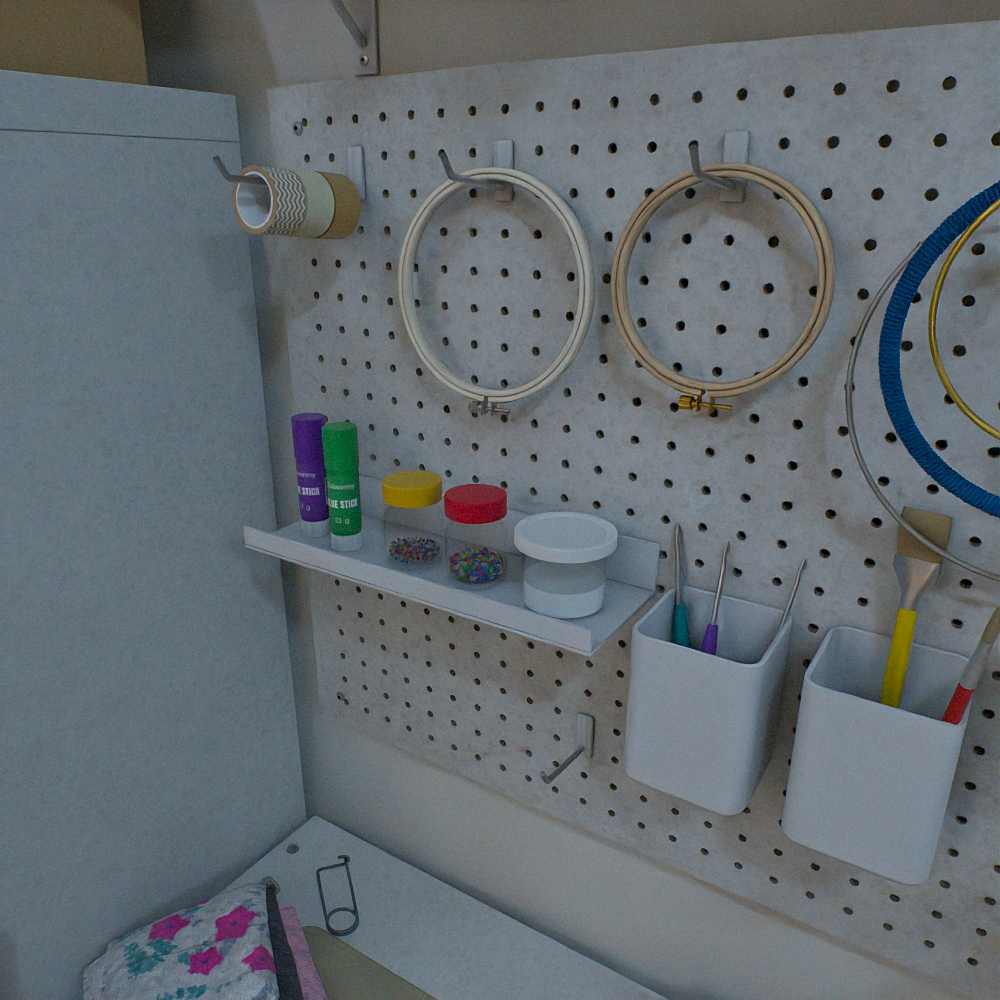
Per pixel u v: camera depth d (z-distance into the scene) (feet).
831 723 1.442
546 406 1.881
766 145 1.469
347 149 1.958
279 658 2.685
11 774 1.976
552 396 1.865
